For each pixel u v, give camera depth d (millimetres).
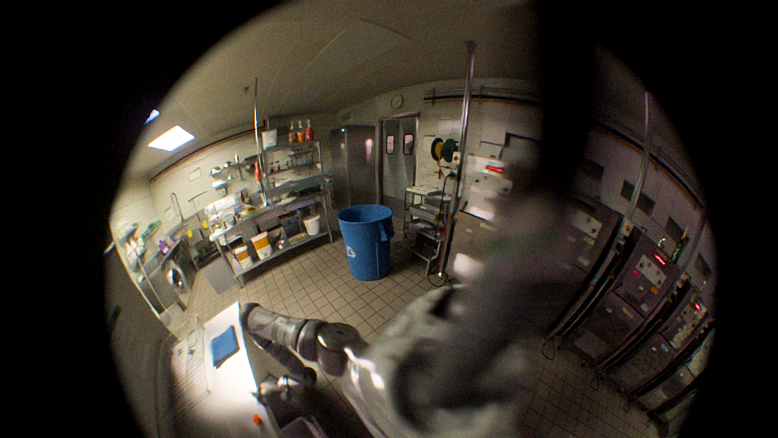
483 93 1306
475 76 1163
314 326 269
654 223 589
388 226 1798
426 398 177
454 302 268
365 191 3470
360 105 2566
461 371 96
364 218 2121
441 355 116
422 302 288
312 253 2548
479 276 67
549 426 871
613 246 726
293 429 656
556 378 1199
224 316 550
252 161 2400
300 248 2663
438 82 1511
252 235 2885
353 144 2640
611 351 894
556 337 1562
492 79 1095
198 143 1042
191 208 1655
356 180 3162
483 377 101
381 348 227
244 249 1696
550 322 1361
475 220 1494
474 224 1521
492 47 499
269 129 2102
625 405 654
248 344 555
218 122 930
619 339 806
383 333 256
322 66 844
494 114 1420
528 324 62
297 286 1972
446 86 1500
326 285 2022
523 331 62
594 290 1091
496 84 1119
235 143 1801
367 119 2687
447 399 139
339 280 2104
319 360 263
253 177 2637
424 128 2146
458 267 1893
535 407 1030
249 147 2142
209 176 1716
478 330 74
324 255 2512
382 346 230
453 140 1883
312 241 2845
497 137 1591
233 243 2881
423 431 153
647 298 538
